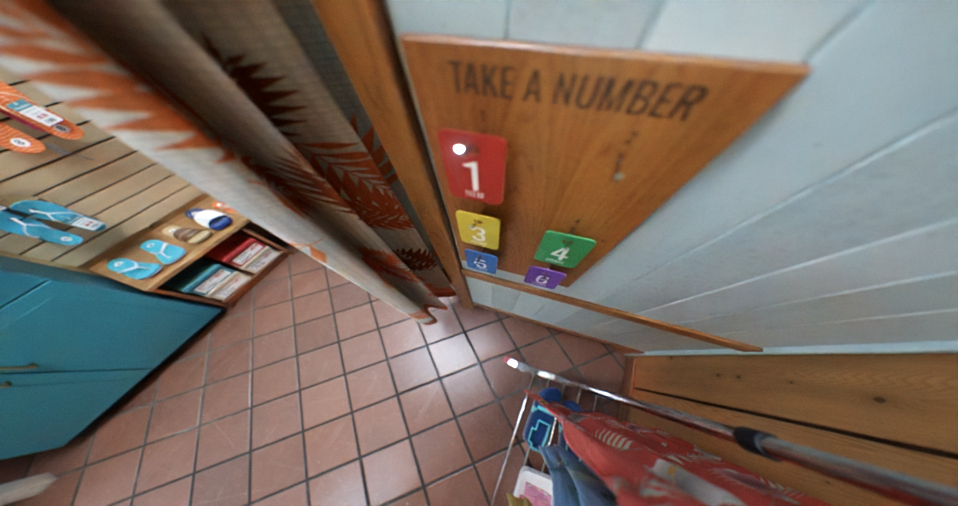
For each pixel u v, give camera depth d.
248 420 1.080
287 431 1.055
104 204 1.046
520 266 0.562
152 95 0.172
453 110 0.242
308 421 1.076
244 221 1.251
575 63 0.176
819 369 0.502
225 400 1.126
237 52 0.225
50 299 0.806
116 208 1.079
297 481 0.962
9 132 0.746
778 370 0.571
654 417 0.879
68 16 0.179
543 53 0.177
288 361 1.222
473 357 1.223
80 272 1.057
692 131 0.194
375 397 1.126
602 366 1.192
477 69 0.200
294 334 1.302
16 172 0.853
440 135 0.240
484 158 0.250
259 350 1.254
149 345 1.085
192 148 0.207
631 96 0.185
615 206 0.295
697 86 0.167
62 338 0.861
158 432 1.058
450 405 1.106
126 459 1.007
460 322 1.330
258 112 0.221
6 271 0.730
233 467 0.988
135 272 1.059
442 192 0.382
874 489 0.198
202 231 1.190
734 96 0.166
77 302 0.859
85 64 0.149
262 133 0.245
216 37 0.215
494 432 1.045
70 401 0.938
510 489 0.941
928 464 0.347
